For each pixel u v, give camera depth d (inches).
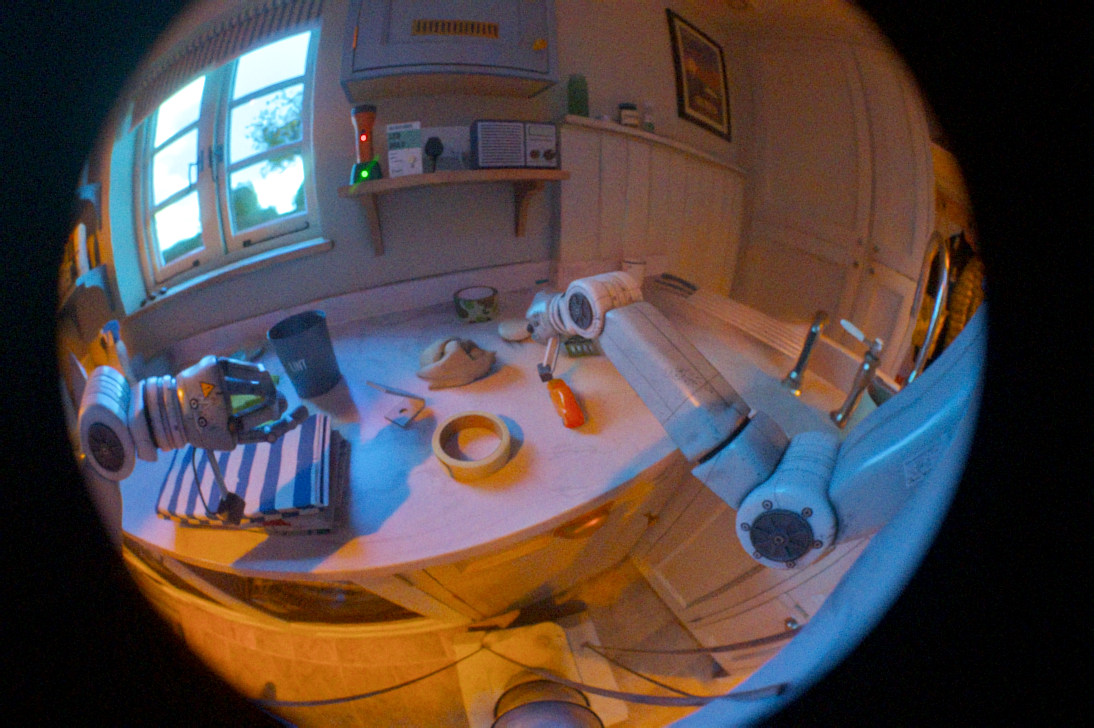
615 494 11.16
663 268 39.95
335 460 10.70
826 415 11.28
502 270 32.27
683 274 43.96
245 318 21.76
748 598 11.07
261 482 7.84
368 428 13.96
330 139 19.70
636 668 14.87
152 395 2.81
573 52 24.16
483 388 17.47
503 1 14.67
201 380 4.55
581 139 27.68
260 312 22.79
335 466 10.38
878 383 7.33
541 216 32.38
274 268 22.07
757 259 45.71
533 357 20.56
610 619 23.30
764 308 46.65
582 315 11.79
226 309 20.43
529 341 22.67
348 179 22.32
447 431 13.42
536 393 16.95
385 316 27.89
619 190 32.37
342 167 21.52
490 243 31.33
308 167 24.83
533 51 18.15
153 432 2.54
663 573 23.22
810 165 27.93
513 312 27.85
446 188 26.86
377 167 19.33
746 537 5.19
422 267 29.31
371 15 11.32
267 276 21.96
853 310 26.48
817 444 4.92
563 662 14.25
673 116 33.08
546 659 14.77
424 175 18.92
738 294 52.10
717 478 6.83
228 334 20.71
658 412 9.25
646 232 36.96
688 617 17.44
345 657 13.59
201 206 18.50
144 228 12.28
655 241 38.21
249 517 6.13
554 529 13.50
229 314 20.81
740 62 29.66
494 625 23.64
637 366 9.83
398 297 28.58
